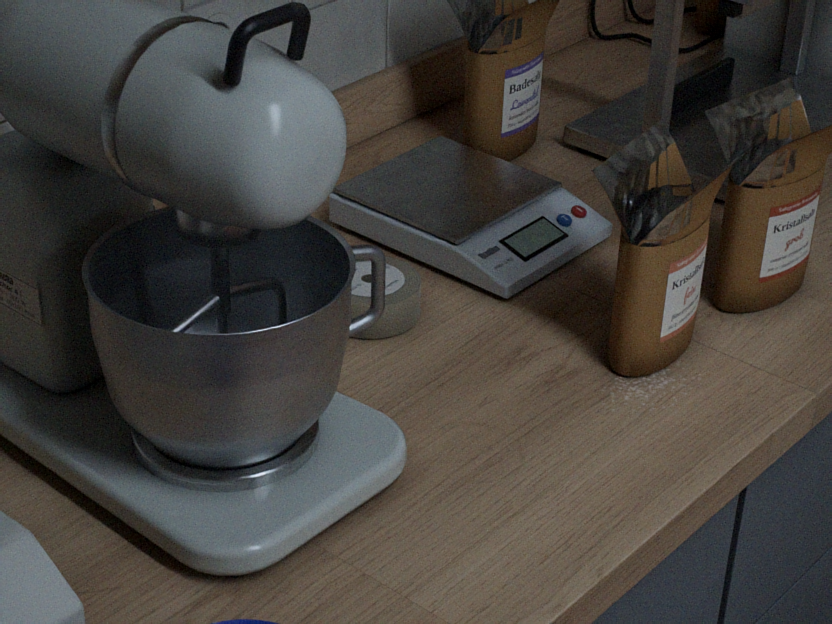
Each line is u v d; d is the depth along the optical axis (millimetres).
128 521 1212
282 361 1146
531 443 1344
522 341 1480
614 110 1859
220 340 1119
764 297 1530
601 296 1555
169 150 1079
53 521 1237
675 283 1395
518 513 1263
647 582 1326
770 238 1493
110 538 1222
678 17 1683
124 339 1143
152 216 1264
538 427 1364
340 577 1192
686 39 2137
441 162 1693
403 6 1831
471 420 1370
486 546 1227
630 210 1407
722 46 2039
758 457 1363
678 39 1700
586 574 1203
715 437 1360
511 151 1794
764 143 1523
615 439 1353
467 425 1363
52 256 1250
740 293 1518
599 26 2142
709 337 1496
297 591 1177
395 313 1466
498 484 1294
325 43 1749
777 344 1490
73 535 1223
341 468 1248
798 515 1564
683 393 1415
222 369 1132
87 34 1134
